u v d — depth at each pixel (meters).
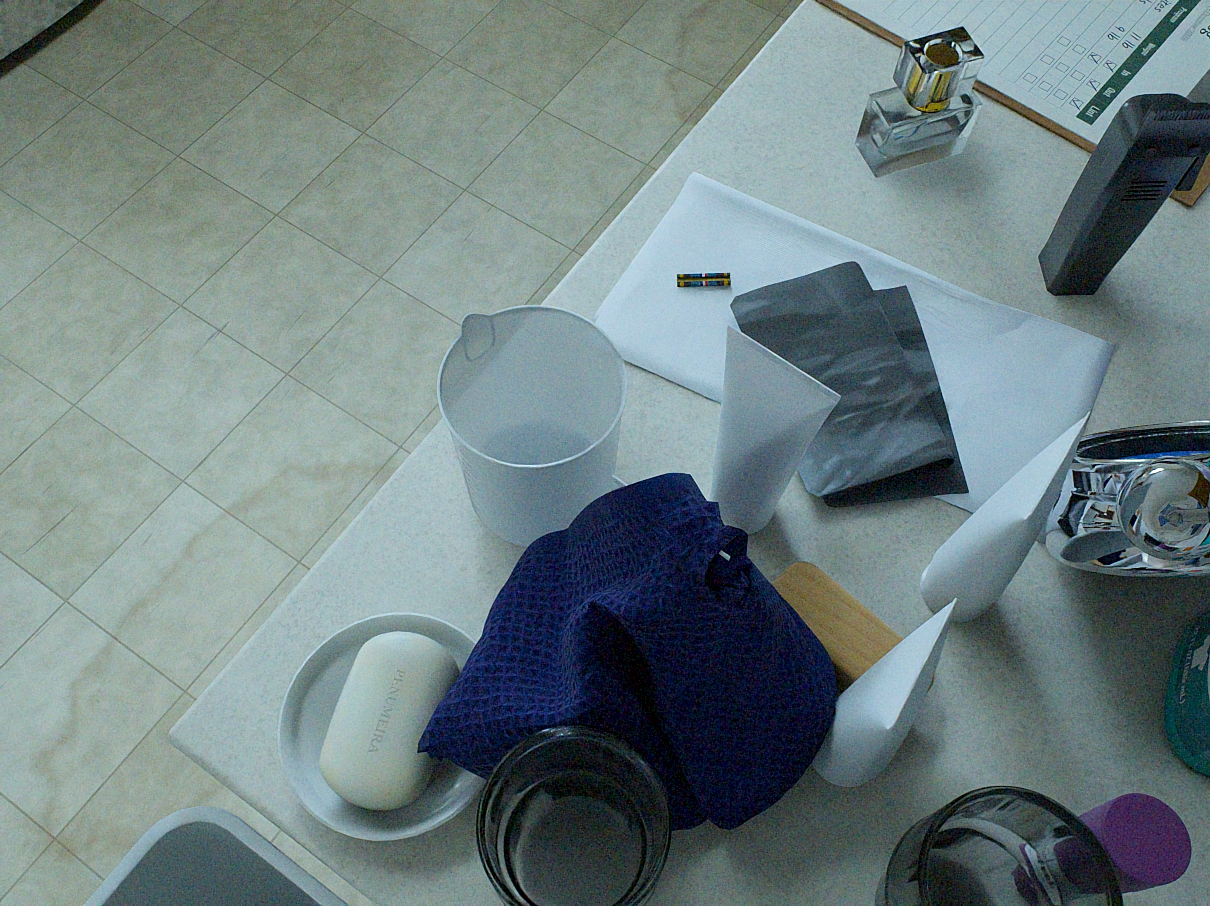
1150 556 0.532
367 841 0.556
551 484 0.548
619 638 0.512
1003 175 0.764
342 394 1.720
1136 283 0.722
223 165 1.933
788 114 0.789
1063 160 0.771
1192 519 0.501
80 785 1.441
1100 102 0.790
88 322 1.777
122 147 1.949
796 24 0.831
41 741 1.467
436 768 0.568
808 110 0.791
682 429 0.668
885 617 0.614
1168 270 0.727
